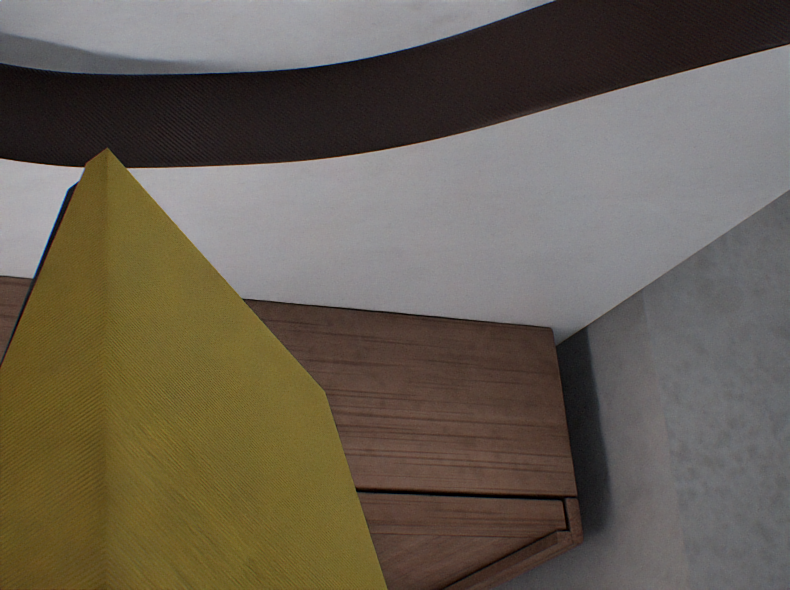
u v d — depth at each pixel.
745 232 0.650
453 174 0.515
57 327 0.079
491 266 0.579
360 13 0.430
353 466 0.576
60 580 0.057
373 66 0.448
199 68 0.445
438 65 0.443
